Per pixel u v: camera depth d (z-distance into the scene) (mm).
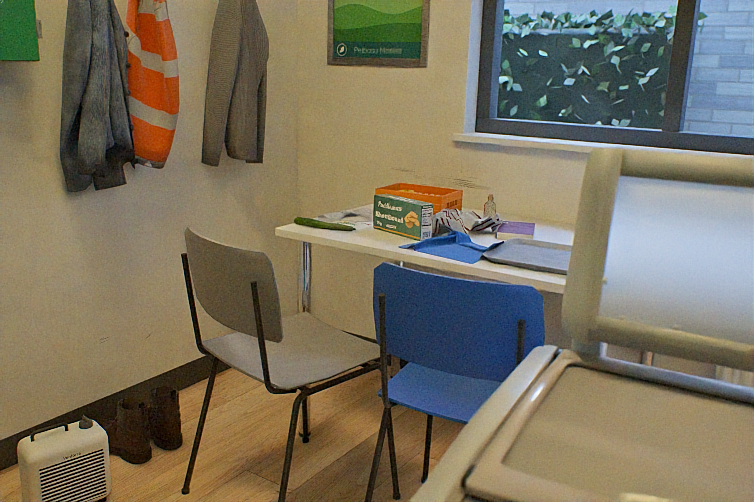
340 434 2465
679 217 825
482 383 1835
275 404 2668
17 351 2175
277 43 2892
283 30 2909
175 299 2665
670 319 834
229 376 2893
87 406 2413
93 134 2086
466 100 2615
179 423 2335
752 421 776
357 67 2846
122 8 2280
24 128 2079
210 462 2270
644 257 843
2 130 2027
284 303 3202
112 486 2128
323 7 2883
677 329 830
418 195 2442
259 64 2623
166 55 2226
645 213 843
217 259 1744
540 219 2503
